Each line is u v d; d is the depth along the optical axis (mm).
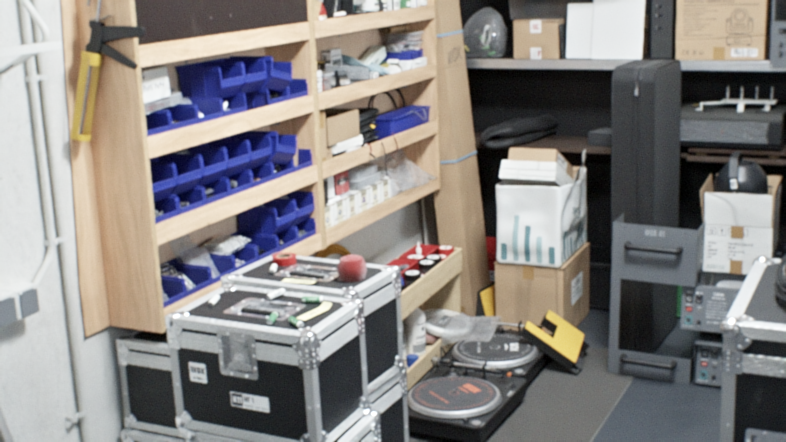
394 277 2661
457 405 3605
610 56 4561
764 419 2506
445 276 4293
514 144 4808
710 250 4115
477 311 4526
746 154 4429
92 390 3021
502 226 4440
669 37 4446
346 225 3911
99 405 3052
